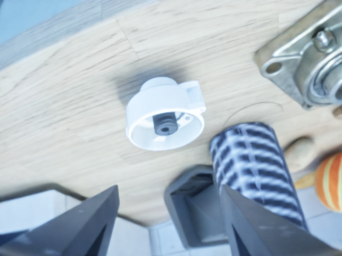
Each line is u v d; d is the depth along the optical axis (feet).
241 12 0.605
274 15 0.622
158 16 0.584
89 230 0.286
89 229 0.286
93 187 1.351
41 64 0.637
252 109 0.969
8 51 0.656
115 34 0.606
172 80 0.748
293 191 0.921
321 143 1.366
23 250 0.220
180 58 0.705
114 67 0.694
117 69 0.702
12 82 0.666
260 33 0.668
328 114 1.101
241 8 0.595
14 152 0.957
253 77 0.816
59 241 0.241
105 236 0.337
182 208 1.427
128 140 1.014
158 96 0.650
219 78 0.797
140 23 0.592
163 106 0.635
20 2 1.157
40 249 0.226
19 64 0.622
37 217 1.141
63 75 0.684
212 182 1.308
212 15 0.603
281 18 0.633
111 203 0.362
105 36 0.606
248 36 0.672
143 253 1.911
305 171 1.732
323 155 1.535
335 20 0.598
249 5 0.590
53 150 0.989
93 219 0.298
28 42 0.639
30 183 1.208
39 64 0.636
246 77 0.812
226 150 1.019
